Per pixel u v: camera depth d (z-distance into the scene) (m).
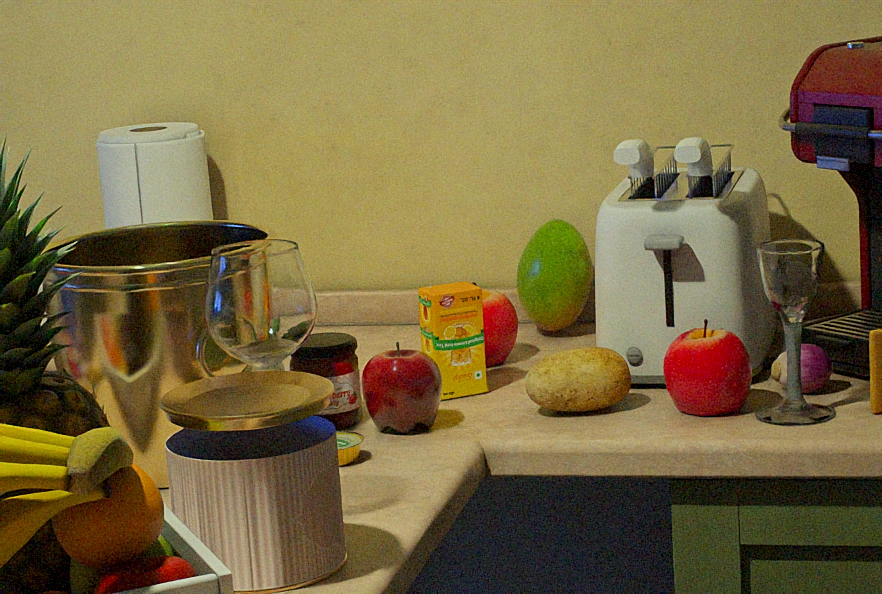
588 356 1.844
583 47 2.171
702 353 1.796
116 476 1.314
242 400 1.483
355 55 2.232
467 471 1.730
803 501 1.749
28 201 2.363
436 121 2.227
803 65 1.929
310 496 1.453
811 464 1.724
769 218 2.164
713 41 2.137
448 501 1.658
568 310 2.126
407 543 1.543
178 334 1.666
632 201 1.928
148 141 2.166
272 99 2.266
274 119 2.270
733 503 1.764
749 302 1.903
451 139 2.227
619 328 1.918
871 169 1.986
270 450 1.557
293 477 1.441
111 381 1.679
